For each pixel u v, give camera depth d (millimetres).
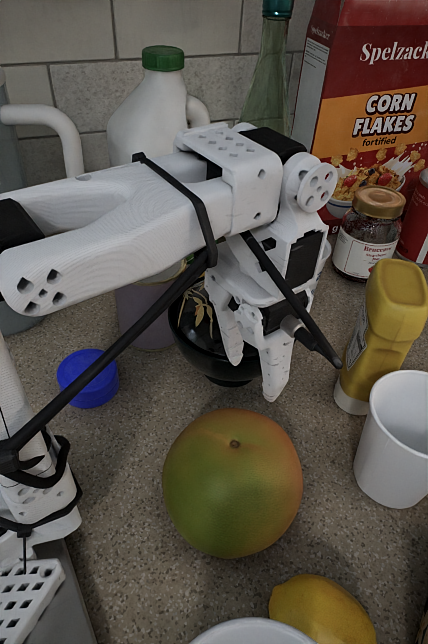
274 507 283
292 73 599
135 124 444
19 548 288
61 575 294
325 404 439
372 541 345
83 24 482
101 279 170
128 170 206
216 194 195
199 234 195
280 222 233
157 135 445
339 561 333
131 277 178
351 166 598
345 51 496
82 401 416
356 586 321
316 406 437
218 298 287
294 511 300
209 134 219
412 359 488
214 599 312
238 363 352
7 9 451
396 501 353
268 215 218
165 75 436
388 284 345
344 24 478
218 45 544
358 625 262
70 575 303
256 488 279
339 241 572
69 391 188
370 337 352
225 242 299
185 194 190
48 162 561
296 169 212
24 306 157
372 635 264
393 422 386
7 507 259
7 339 485
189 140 213
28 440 188
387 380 349
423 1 489
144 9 493
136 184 196
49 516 259
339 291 570
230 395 442
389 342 345
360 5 472
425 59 529
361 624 263
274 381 302
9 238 162
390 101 552
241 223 210
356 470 376
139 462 385
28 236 165
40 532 291
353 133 566
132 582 317
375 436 326
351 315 537
